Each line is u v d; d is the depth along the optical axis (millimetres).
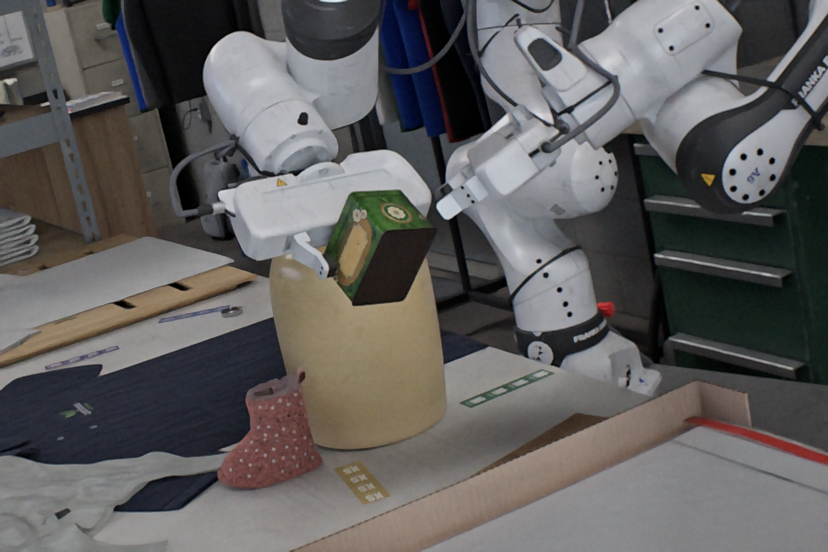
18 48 8543
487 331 4962
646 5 1291
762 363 2989
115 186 6155
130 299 2701
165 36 6711
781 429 1711
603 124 1295
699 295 3192
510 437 1629
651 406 1463
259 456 1673
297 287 1684
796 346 2919
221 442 1855
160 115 8616
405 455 1660
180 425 1957
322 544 1347
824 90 1232
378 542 1367
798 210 2817
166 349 2367
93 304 2722
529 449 1576
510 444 1608
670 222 3221
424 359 1700
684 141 1269
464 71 4219
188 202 8598
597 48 1298
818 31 1224
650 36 1275
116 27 6868
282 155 1459
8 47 8523
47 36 3361
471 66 4042
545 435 1602
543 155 1251
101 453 1923
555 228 1930
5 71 8543
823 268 2853
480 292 5010
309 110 1481
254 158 1476
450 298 4972
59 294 2859
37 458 1963
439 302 4959
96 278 2935
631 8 1305
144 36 6667
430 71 4353
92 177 6118
